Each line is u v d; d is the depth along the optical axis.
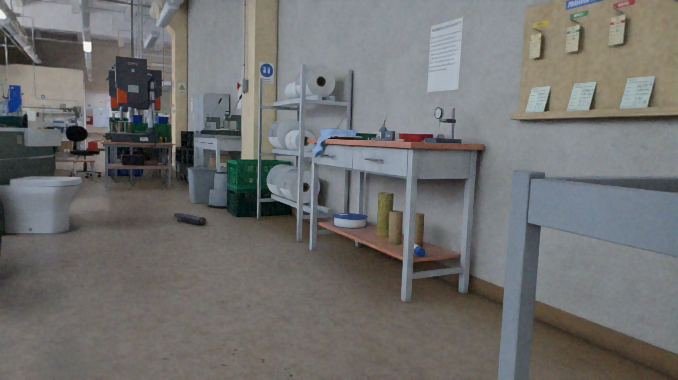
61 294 2.449
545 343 2.042
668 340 1.795
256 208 5.021
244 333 2.042
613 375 1.775
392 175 2.617
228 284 2.705
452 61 2.840
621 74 1.921
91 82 20.270
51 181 3.767
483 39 2.613
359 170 2.943
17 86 9.353
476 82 2.668
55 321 2.102
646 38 1.832
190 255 3.323
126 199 5.971
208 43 8.796
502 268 2.523
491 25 2.559
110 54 20.483
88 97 20.281
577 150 2.118
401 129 3.327
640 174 1.875
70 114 16.769
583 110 2.007
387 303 2.478
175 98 10.715
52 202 3.823
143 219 4.638
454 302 2.528
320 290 2.653
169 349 1.867
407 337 2.057
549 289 2.263
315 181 3.527
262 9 5.386
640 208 0.389
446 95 2.896
